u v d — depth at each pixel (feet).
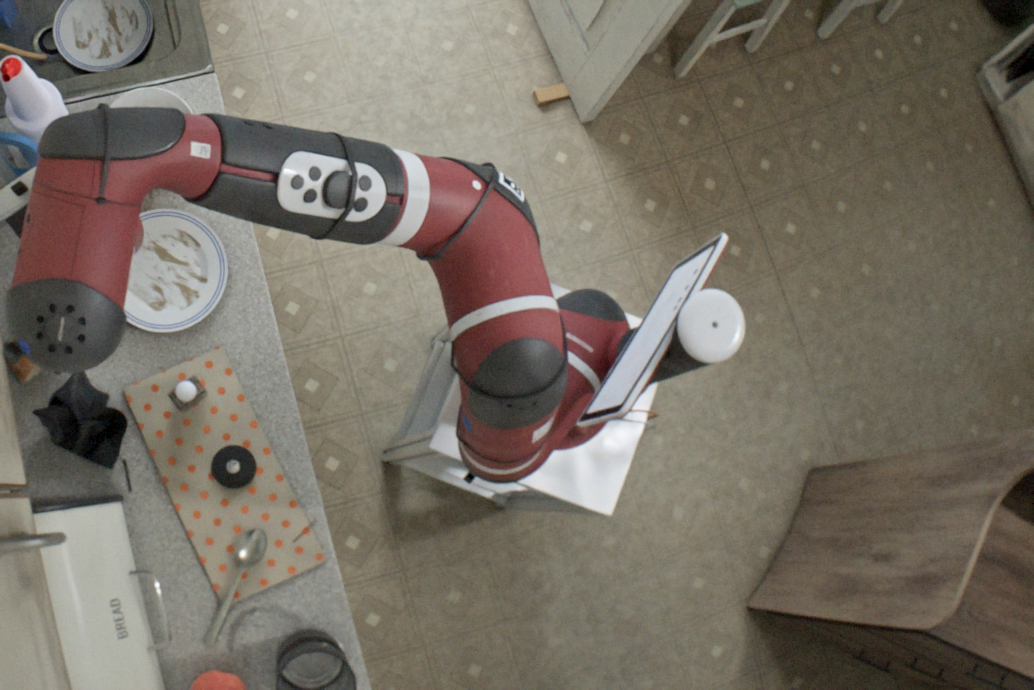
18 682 1.828
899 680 5.171
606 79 7.265
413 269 7.375
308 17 8.555
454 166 2.765
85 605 3.458
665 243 7.385
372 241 2.590
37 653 2.053
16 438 2.588
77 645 3.327
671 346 2.969
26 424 4.262
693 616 5.777
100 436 4.199
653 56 8.275
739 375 6.762
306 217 2.436
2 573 2.031
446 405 4.610
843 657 5.388
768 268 7.210
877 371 6.642
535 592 6.008
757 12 8.482
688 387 6.751
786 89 8.057
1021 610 3.532
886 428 6.372
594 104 7.589
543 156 7.828
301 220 2.441
